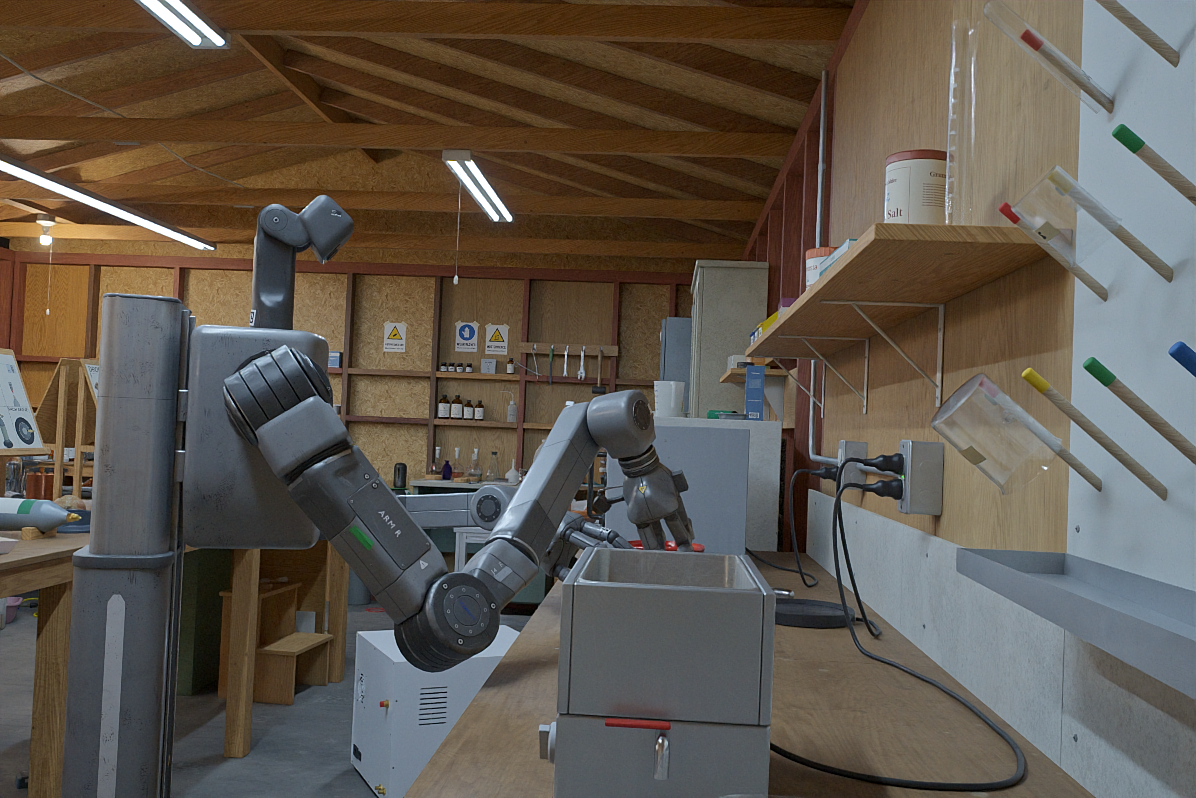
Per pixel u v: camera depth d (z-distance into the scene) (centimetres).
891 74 215.6
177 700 454.9
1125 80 99.1
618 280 722.3
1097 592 97.6
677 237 719.5
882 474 200.8
